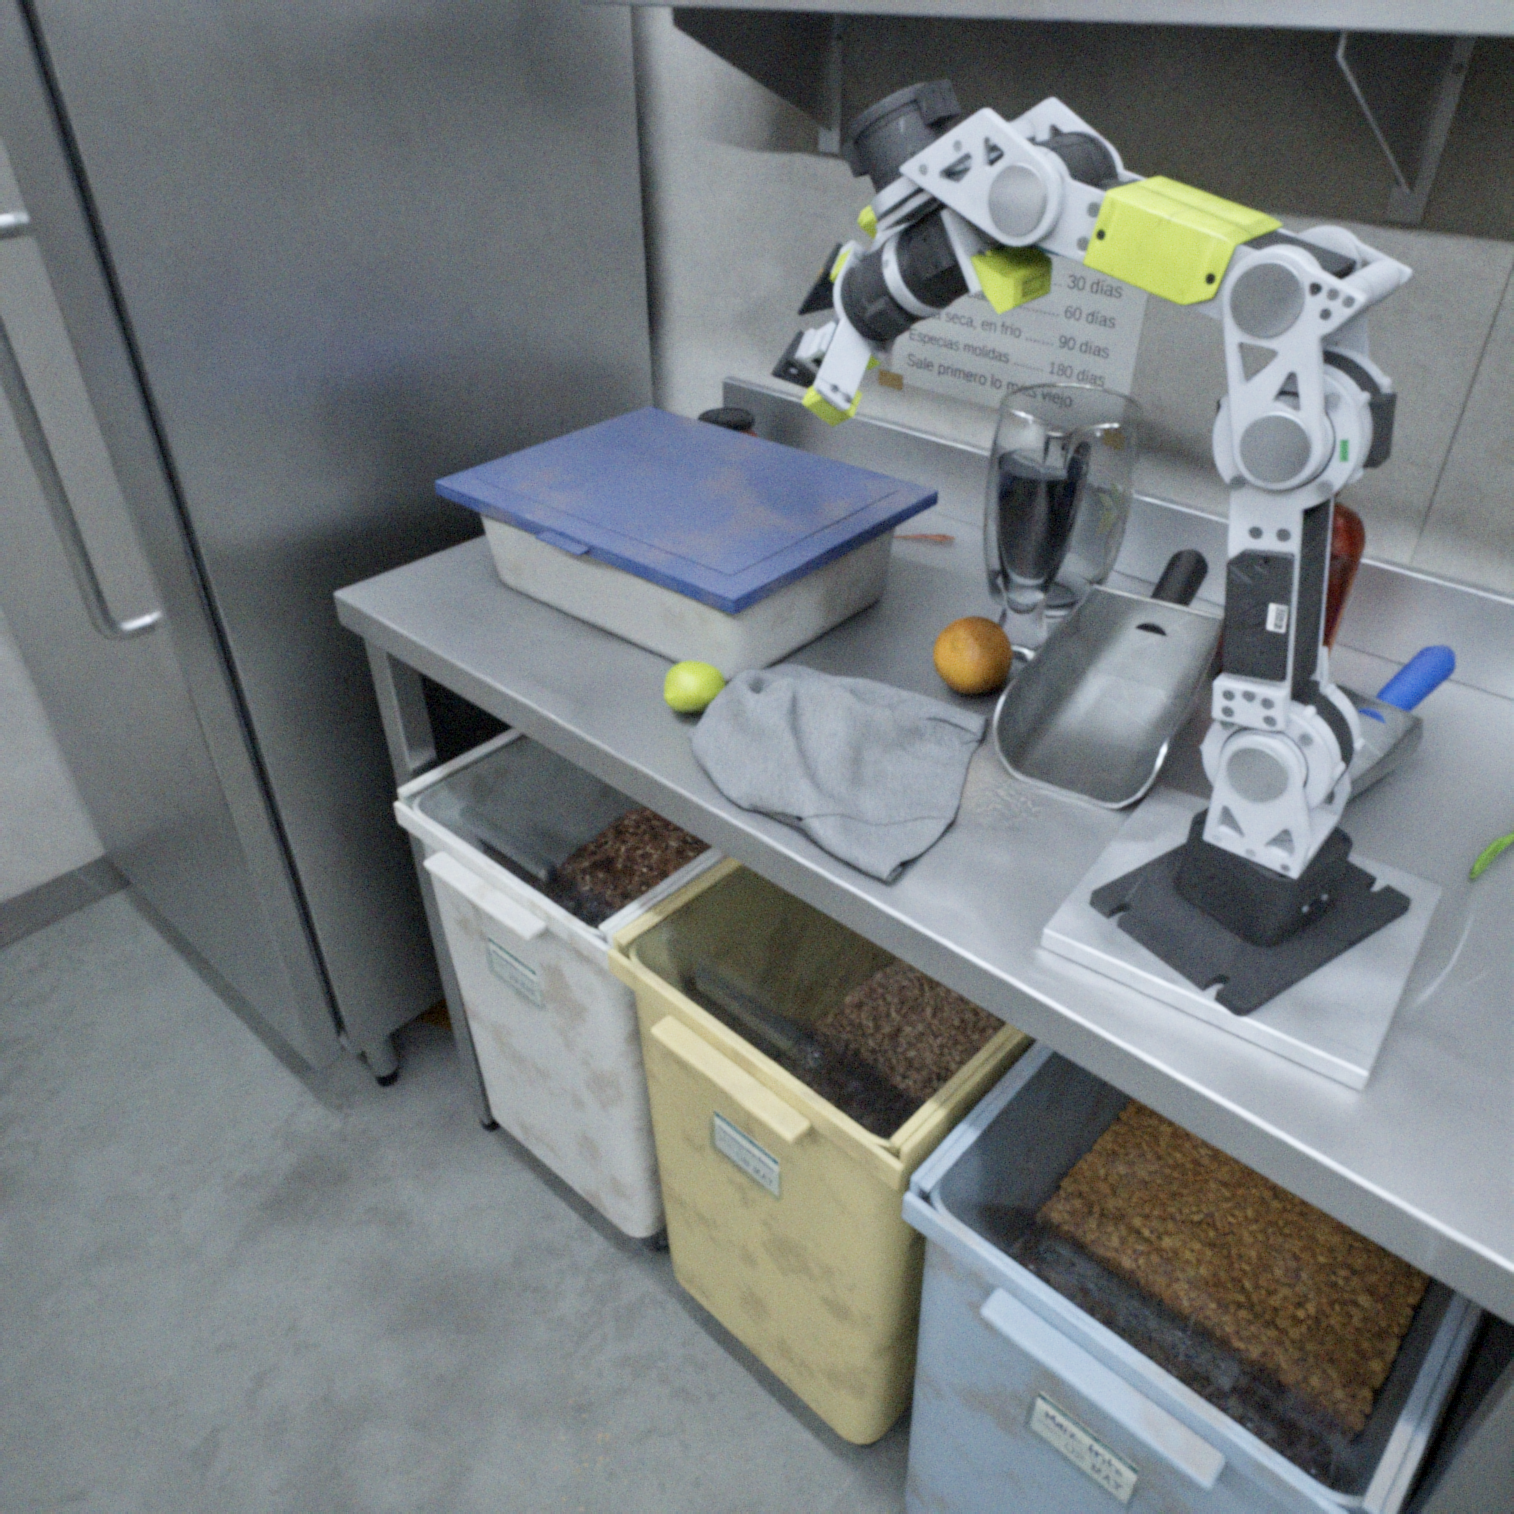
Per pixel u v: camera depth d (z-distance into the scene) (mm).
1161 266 616
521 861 1511
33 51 967
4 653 1887
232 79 1067
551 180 1355
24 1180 1676
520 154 1312
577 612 1168
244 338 1165
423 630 1159
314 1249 1585
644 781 966
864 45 1221
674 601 1049
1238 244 592
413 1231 1606
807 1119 991
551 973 1262
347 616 1229
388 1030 1698
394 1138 1732
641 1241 1592
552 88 1310
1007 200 646
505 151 1297
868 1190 993
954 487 1358
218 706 1301
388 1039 1765
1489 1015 736
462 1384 1435
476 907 1319
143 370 1114
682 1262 1386
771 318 1466
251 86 1081
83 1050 1874
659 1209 1460
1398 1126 667
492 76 1252
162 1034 1900
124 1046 1880
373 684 1443
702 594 986
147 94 1022
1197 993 730
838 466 1209
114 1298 1528
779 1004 1402
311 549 1309
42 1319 1505
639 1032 1254
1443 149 922
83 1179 1677
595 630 1157
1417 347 993
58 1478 1348
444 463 1395
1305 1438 1014
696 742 963
